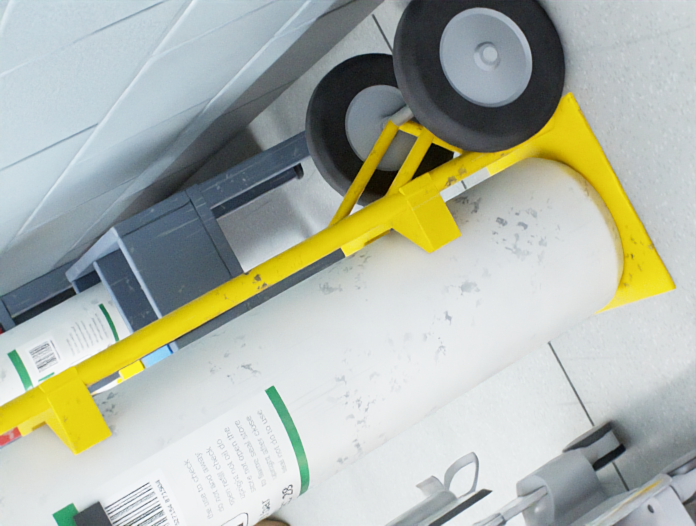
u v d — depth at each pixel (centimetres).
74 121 164.2
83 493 152.5
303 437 161.8
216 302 159.0
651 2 157.4
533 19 171.4
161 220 207.1
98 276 237.1
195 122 218.2
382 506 289.3
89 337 222.5
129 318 220.4
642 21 160.0
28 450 156.0
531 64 170.7
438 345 168.4
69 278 236.1
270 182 247.3
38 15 112.8
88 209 252.8
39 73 132.0
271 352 162.9
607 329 193.4
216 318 207.3
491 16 170.4
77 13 118.5
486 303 171.0
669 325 181.4
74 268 230.8
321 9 180.5
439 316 168.6
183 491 155.9
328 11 184.9
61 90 144.3
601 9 164.9
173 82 174.0
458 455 249.4
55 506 151.4
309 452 162.8
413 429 260.1
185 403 158.7
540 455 224.8
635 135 170.0
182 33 149.0
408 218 169.9
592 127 176.2
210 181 210.6
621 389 197.2
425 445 258.9
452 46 167.9
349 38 215.7
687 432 188.7
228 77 192.9
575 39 171.3
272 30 176.0
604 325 193.6
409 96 165.9
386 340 166.0
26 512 150.7
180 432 157.0
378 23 206.8
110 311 224.1
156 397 159.3
